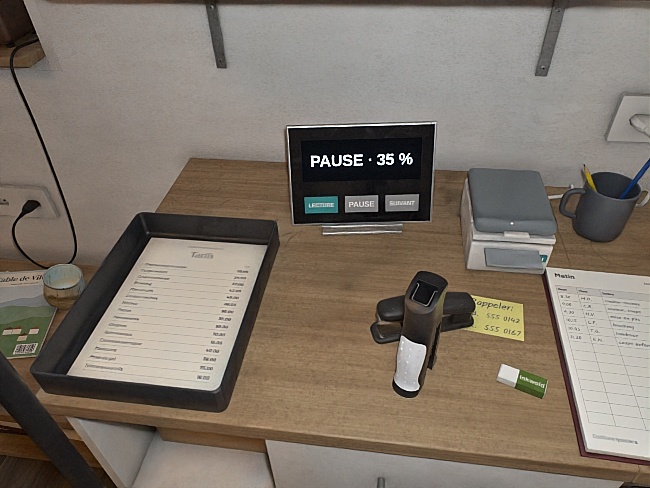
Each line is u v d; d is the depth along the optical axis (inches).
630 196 31.87
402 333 22.65
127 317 28.57
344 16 33.11
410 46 33.82
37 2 35.33
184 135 41.07
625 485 44.69
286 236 33.99
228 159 42.06
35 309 46.86
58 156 44.36
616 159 37.25
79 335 27.56
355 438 22.88
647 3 30.21
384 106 36.97
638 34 31.41
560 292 28.69
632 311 27.46
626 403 23.26
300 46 34.85
